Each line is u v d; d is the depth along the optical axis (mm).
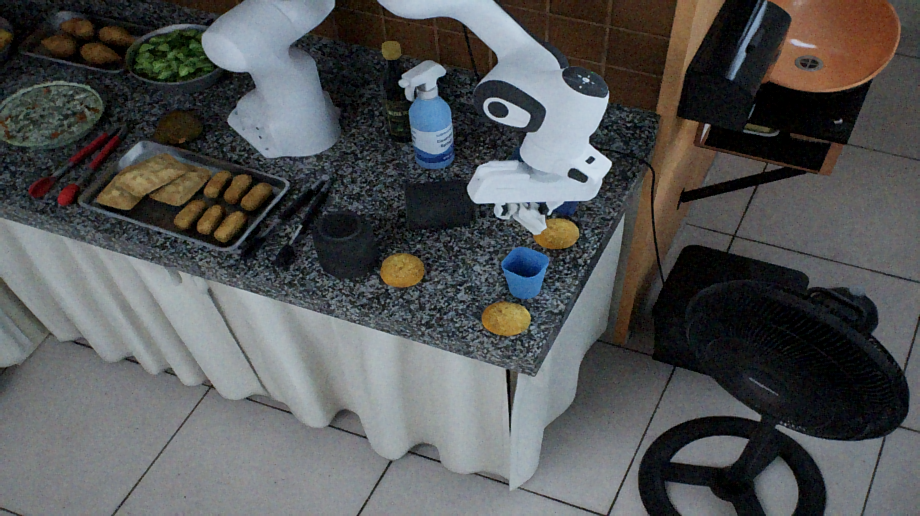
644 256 2387
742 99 1833
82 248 2168
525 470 2396
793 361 1607
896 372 1566
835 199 3060
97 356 2800
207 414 2675
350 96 2098
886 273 2883
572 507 2479
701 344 1770
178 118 1969
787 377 1646
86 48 2147
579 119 1468
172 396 2712
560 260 1814
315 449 2600
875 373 1559
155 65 2080
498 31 1539
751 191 3091
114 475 2574
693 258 2577
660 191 2181
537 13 1806
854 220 3007
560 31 1824
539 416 2167
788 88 2152
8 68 2190
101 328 2574
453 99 2077
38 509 2524
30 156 2022
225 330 2282
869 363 1555
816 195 3072
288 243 1831
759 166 3154
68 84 2111
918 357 2708
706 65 1826
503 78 1478
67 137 2013
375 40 2035
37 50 2222
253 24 1687
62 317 2669
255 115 1962
